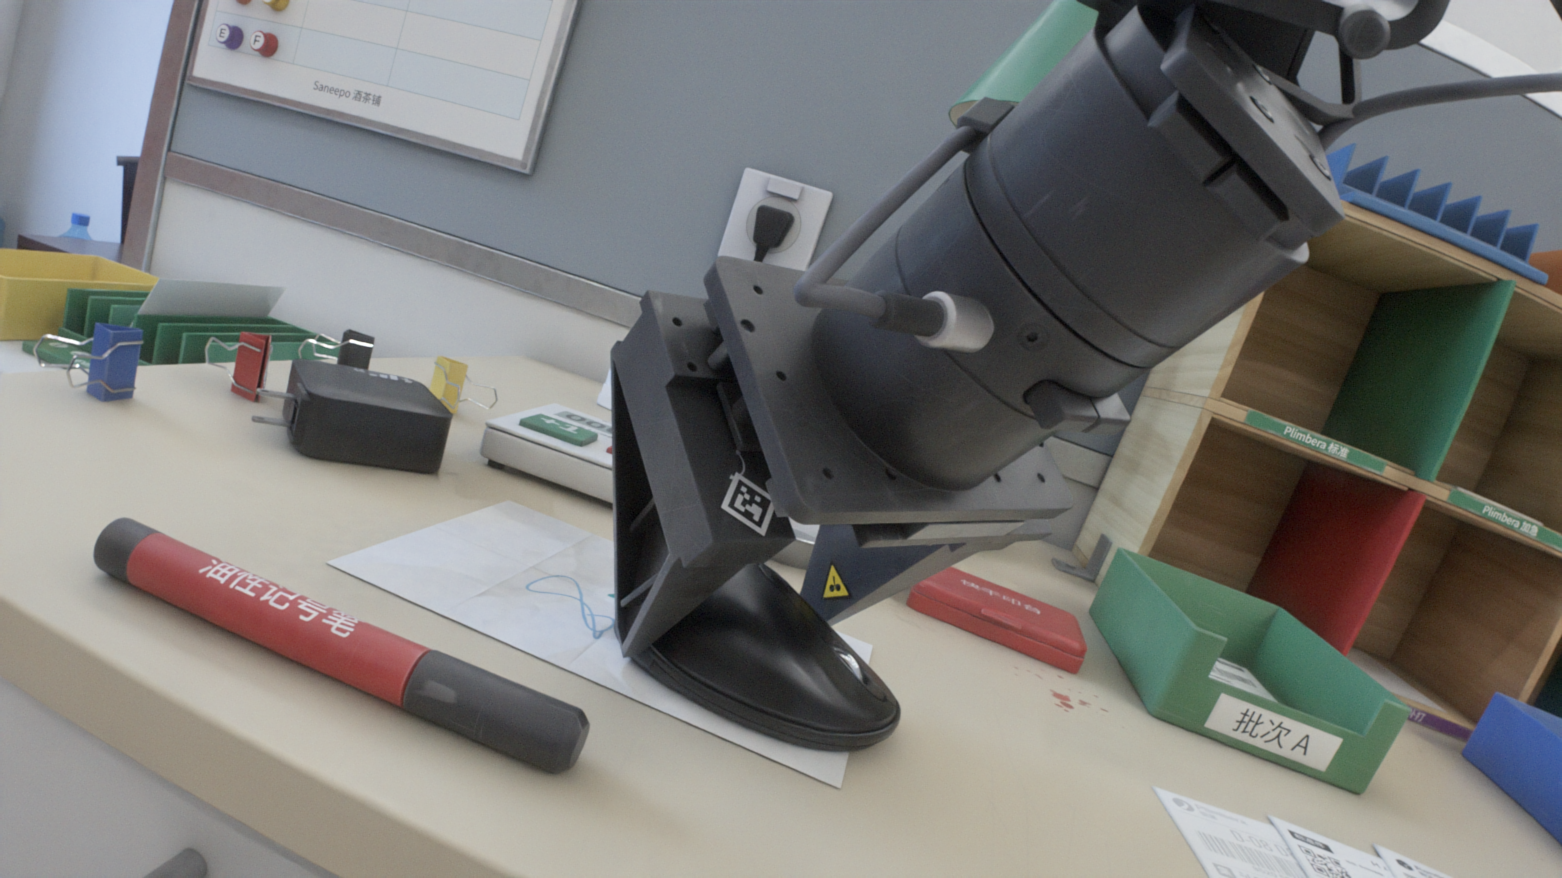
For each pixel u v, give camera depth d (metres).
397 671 0.206
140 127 2.838
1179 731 0.378
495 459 0.435
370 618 0.252
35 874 0.257
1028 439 0.191
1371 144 0.631
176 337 0.580
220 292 0.624
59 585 0.212
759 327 0.202
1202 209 0.138
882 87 0.724
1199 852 0.267
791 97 0.744
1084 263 0.153
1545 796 0.406
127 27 2.781
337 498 0.333
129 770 0.233
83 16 2.824
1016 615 0.424
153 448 0.321
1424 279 0.547
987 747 0.300
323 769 0.182
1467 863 0.323
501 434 0.431
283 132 0.879
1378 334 0.622
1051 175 0.152
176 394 0.392
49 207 3.013
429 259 0.862
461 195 0.841
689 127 0.772
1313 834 0.306
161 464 0.309
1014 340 0.168
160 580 0.215
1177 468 0.554
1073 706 0.367
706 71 0.759
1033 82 0.417
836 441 0.196
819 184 0.753
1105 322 0.159
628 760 0.223
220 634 0.217
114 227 2.944
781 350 0.202
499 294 0.853
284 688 0.205
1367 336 0.639
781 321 0.208
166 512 0.273
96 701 0.195
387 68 0.823
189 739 0.188
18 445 0.282
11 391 0.327
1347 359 0.655
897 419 0.192
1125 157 0.141
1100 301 0.156
